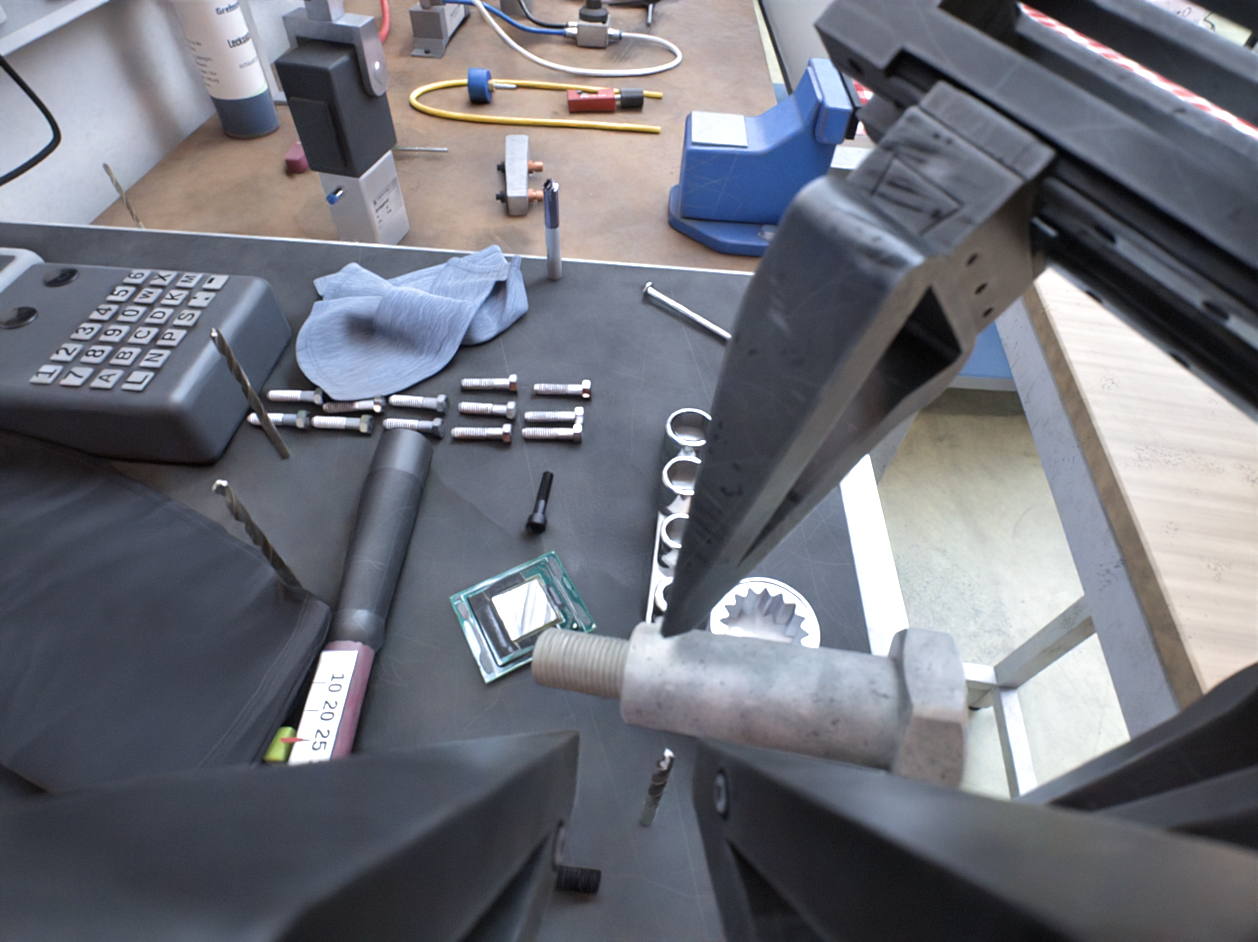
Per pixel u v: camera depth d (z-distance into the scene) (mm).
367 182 569
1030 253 96
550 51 1008
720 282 462
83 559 278
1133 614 289
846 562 317
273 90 829
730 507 100
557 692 268
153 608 269
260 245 459
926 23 86
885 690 111
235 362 287
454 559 305
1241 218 66
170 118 763
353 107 524
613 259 647
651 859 231
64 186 629
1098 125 74
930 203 82
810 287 84
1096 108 74
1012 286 103
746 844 67
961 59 83
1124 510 303
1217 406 349
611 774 249
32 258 355
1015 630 1400
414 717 258
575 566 307
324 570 297
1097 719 1282
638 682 120
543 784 68
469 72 838
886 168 86
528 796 61
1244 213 66
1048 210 97
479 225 673
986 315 106
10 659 248
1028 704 1295
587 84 931
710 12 1186
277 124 782
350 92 516
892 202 85
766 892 68
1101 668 1354
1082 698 1309
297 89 503
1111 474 316
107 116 672
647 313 434
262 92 747
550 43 1031
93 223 637
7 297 335
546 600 290
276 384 372
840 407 93
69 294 340
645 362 402
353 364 382
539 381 386
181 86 776
